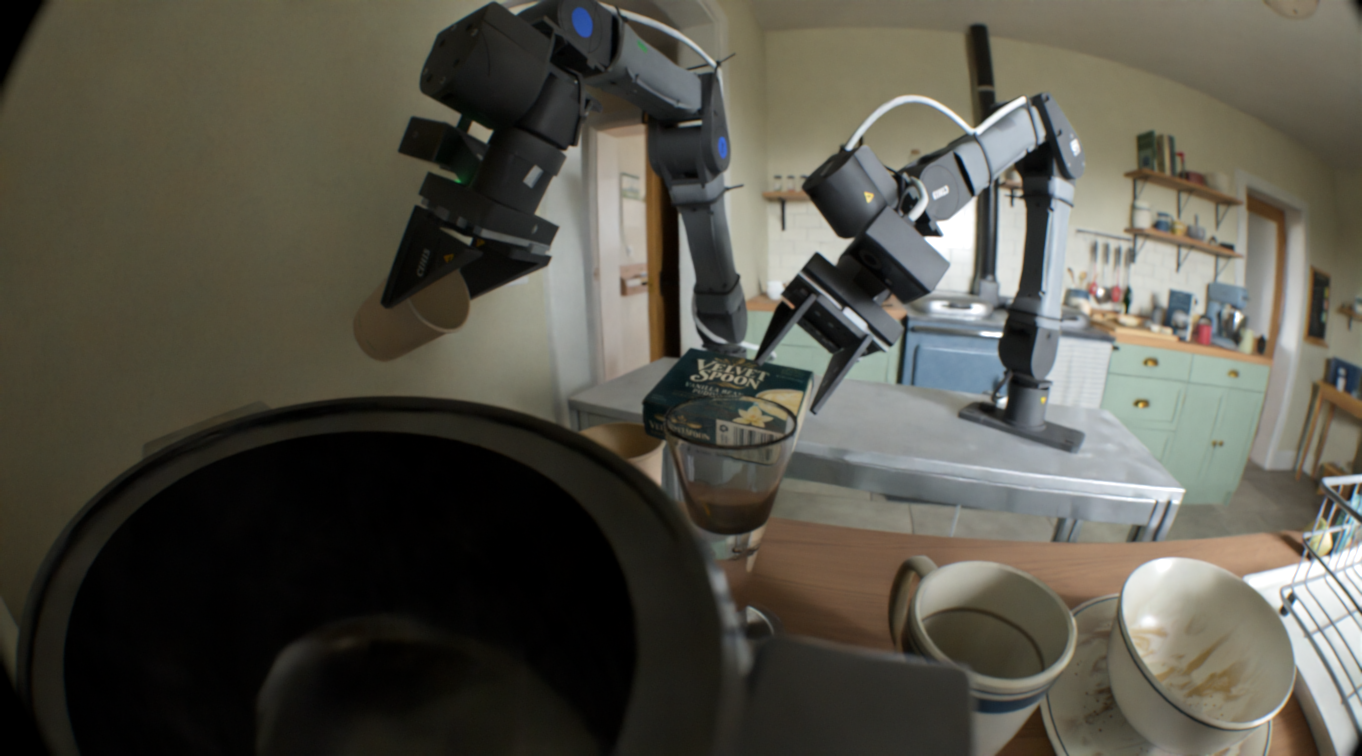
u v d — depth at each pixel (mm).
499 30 204
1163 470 363
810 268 350
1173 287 1673
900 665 60
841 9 1795
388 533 193
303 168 307
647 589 94
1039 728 155
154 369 186
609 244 3071
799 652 65
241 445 146
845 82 2107
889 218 292
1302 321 1144
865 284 348
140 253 159
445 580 199
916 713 50
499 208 262
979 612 190
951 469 454
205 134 192
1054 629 145
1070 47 1521
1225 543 227
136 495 82
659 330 1979
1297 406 1267
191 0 112
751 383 335
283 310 316
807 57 2129
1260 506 1180
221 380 255
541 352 735
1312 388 1155
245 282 271
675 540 102
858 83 2085
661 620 83
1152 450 1497
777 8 1857
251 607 135
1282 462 1378
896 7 1676
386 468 185
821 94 2172
